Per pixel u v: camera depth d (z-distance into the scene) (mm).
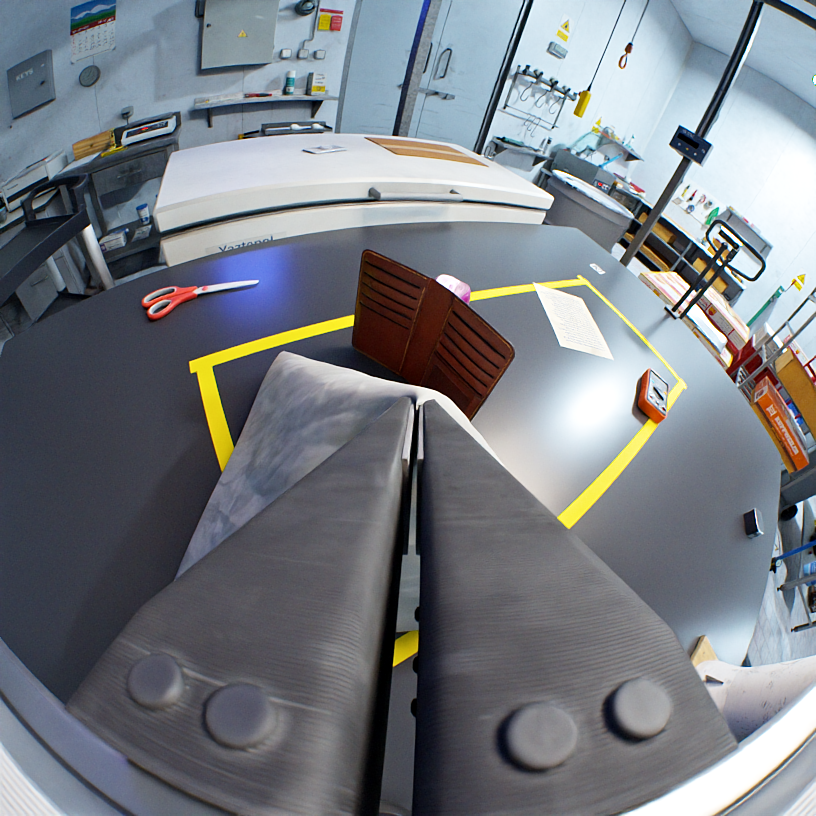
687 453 488
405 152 890
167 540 255
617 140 2795
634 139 3044
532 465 399
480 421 421
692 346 781
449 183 769
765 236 2241
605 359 578
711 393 654
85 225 531
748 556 376
